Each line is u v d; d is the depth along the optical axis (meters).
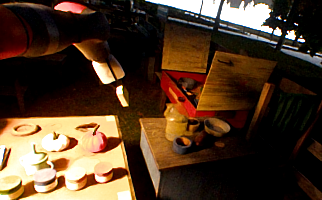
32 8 0.507
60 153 0.985
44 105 2.541
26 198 0.754
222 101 2.045
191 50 2.995
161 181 1.011
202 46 3.059
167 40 2.774
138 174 1.450
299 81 7.260
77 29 0.608
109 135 1.196
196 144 1.146
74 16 0.601
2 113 2.216
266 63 1.952
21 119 1.127
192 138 1.240
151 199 1.147
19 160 0.891
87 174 0.918
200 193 1.223
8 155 0.899
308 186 2.158
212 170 1.160
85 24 0.629
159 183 1.012
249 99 2.203
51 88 2.949
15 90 2.290
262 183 2.267
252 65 1.893
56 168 0.904
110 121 1.322
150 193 1.161
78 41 0.632
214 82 1.836
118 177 0.947
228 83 1.916
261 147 2.755
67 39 0.595
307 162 2.885
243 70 1.887
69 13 0.597
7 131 1.022
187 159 1.059
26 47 0.463
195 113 2.019
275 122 1.554
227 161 1.183
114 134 1.216
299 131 1.801
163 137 1.176
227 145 1.267
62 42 0.584
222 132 1.385
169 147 1.110
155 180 1.056
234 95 2.061
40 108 2.444
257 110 1.416
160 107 3.082
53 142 0.966
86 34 0.640
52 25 0.540
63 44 0.592
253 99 2.232
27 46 0.462
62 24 0.571
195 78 3.171
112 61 0.837
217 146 1.231
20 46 0.440
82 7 0.683
